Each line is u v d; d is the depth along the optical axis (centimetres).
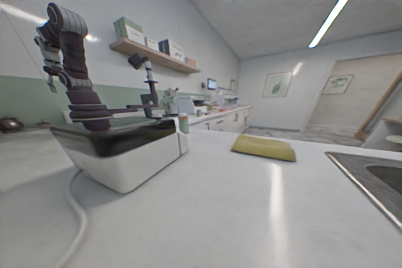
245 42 219.6
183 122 42.9
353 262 8.7
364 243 9.8
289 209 13.0
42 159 26.1
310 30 185.7
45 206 14.0
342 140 240.9
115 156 12.8
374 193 14.6
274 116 329.5
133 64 56.2
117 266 8.7
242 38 205.5
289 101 298.1
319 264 8.6
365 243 9.8
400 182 21.1
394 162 21.9
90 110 41.3
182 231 11.0
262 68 296.7
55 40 33.8
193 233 10.8
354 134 280.9
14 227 11.6
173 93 94.7
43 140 40.3
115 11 78.8
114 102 91.2
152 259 9.1
